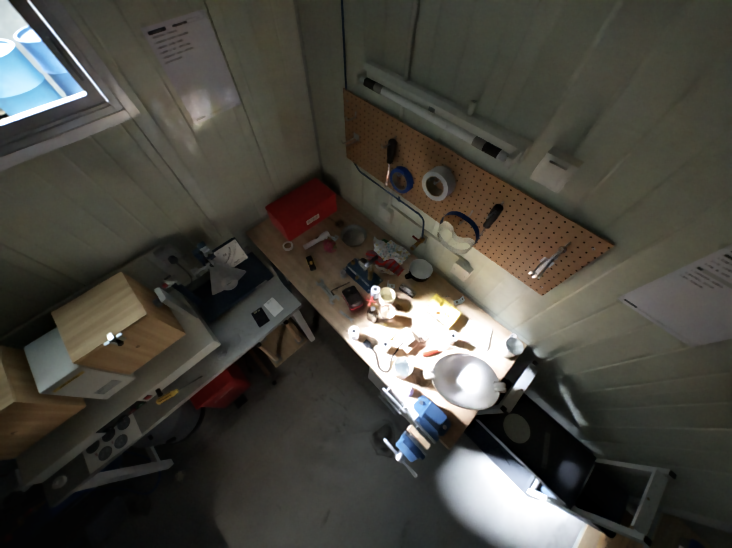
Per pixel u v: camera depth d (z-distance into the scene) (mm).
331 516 1605
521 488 1659
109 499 1639
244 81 1085
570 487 1323
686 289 682
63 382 947
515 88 685
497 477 1700
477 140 765
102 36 759
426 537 1561
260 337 1374
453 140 906
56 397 984
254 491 1661
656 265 699
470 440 1797
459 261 1259
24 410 891
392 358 1228
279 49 1100
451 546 1543
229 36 959
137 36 806
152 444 1496
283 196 1526
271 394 1929
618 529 1045
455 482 1687
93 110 840
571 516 1609
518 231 911
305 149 1523
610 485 1459
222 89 1047
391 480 1690
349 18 909
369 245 1535
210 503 1632
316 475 1701
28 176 831
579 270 863
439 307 1303
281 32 1066
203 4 861
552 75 617
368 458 1746
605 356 997
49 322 1148
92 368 1002
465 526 1585
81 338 945
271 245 1532
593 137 632
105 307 1002
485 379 1074
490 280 1202
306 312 2234
